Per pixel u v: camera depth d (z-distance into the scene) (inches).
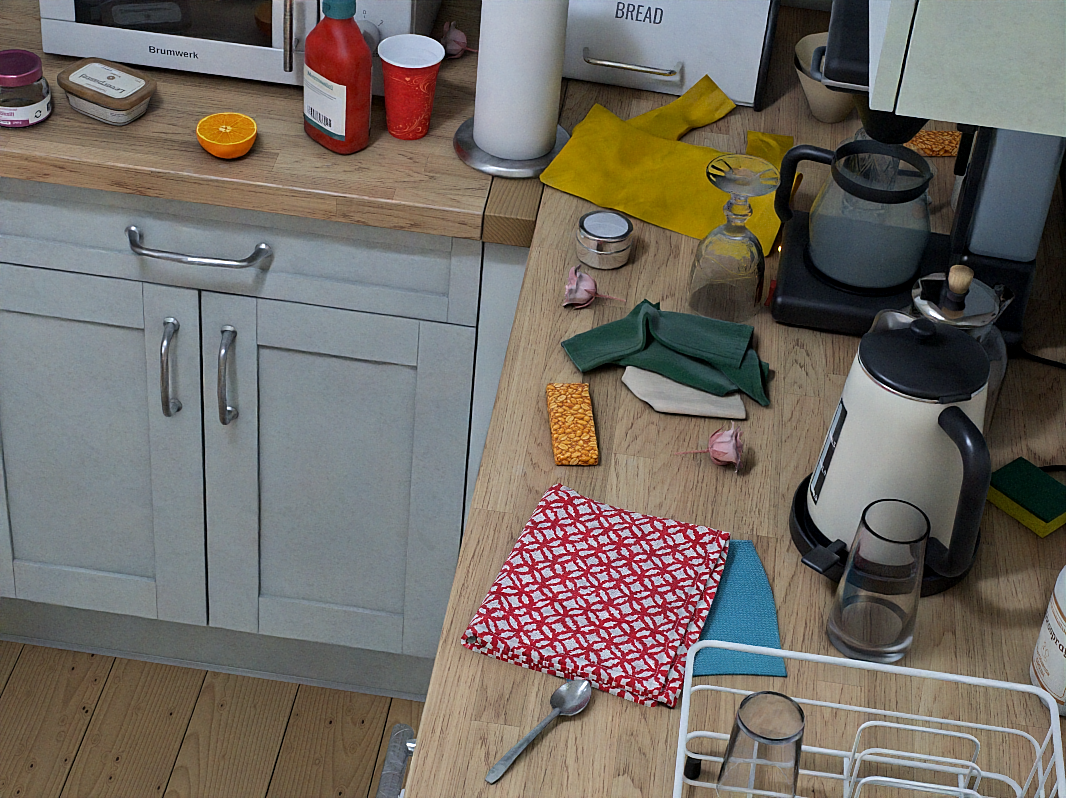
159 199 98.26
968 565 73.74
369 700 119.75
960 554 73.19
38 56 97.66
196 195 96.43
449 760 68.88
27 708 117.24
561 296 90.34
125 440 107.95
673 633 73.39
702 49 103.36
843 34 83.52
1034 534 80.24
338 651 118.46
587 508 78.22
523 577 74.96
